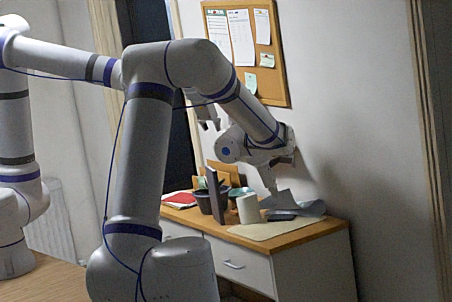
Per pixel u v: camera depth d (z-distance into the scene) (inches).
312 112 133.93
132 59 110.20
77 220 210.47
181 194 155.17
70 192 208.93
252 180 152.23
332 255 130.98
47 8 201.80
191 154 297.69
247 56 143.57
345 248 131.98
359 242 132.02
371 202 127.55
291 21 132.89
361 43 121.31
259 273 129.56
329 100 129.92
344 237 131.68
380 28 117.56
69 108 206.69
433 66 56.05
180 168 281.61
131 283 100.76
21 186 139.39
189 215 145.51
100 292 102.64
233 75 111.52
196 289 98.86
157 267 99.30
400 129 118.99
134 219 103.37
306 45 131.30
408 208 121.39
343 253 131.90
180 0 157.70
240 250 132.48
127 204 104.42
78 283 128.53
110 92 190.29
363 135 125.52
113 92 190.36
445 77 55.43
